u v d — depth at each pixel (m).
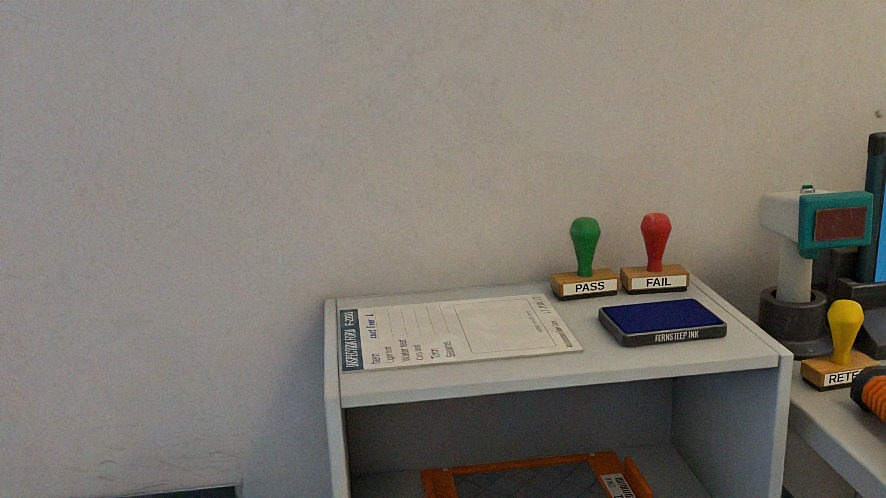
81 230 0.832
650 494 0.821
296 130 0.830
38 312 0.849
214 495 0.925
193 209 0.839
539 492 0.874
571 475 0.902
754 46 0.863
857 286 0.858
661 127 0.875
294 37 0.806
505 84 0.843
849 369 0.770
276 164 0.837
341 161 0.844
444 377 0.694
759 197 0.910
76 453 0.896
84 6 0.775
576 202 0.886
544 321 0.791
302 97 0.822
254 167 0.835
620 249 0.907
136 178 0.824
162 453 0.908
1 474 0.892
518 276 0.901
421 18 0.815
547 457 0.930
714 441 0.854
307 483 0.939
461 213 0.874
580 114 0.861
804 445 1.006
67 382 0.873
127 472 0.909
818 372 0.767
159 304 0.862
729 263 0.928
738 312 0.799
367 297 0.879
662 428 0.966
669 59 0.856
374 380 0.694
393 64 0.824
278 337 0.888
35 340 0.857
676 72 0.861
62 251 0.835
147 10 0.783
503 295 0.868
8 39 0.775
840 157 0.909
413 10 0.812
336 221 0.861
